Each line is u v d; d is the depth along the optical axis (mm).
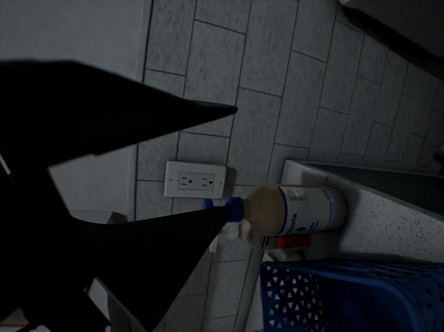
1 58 245
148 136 54
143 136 53
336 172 387
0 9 229
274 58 369
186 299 446
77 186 324
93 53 285
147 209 365
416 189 339
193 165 353
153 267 97
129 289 87
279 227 230
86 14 268
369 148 509
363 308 217
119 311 409
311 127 433
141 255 102
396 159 561
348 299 238
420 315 93
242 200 244
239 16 330
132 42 298
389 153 543
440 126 605
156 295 85
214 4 313
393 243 201
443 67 541
